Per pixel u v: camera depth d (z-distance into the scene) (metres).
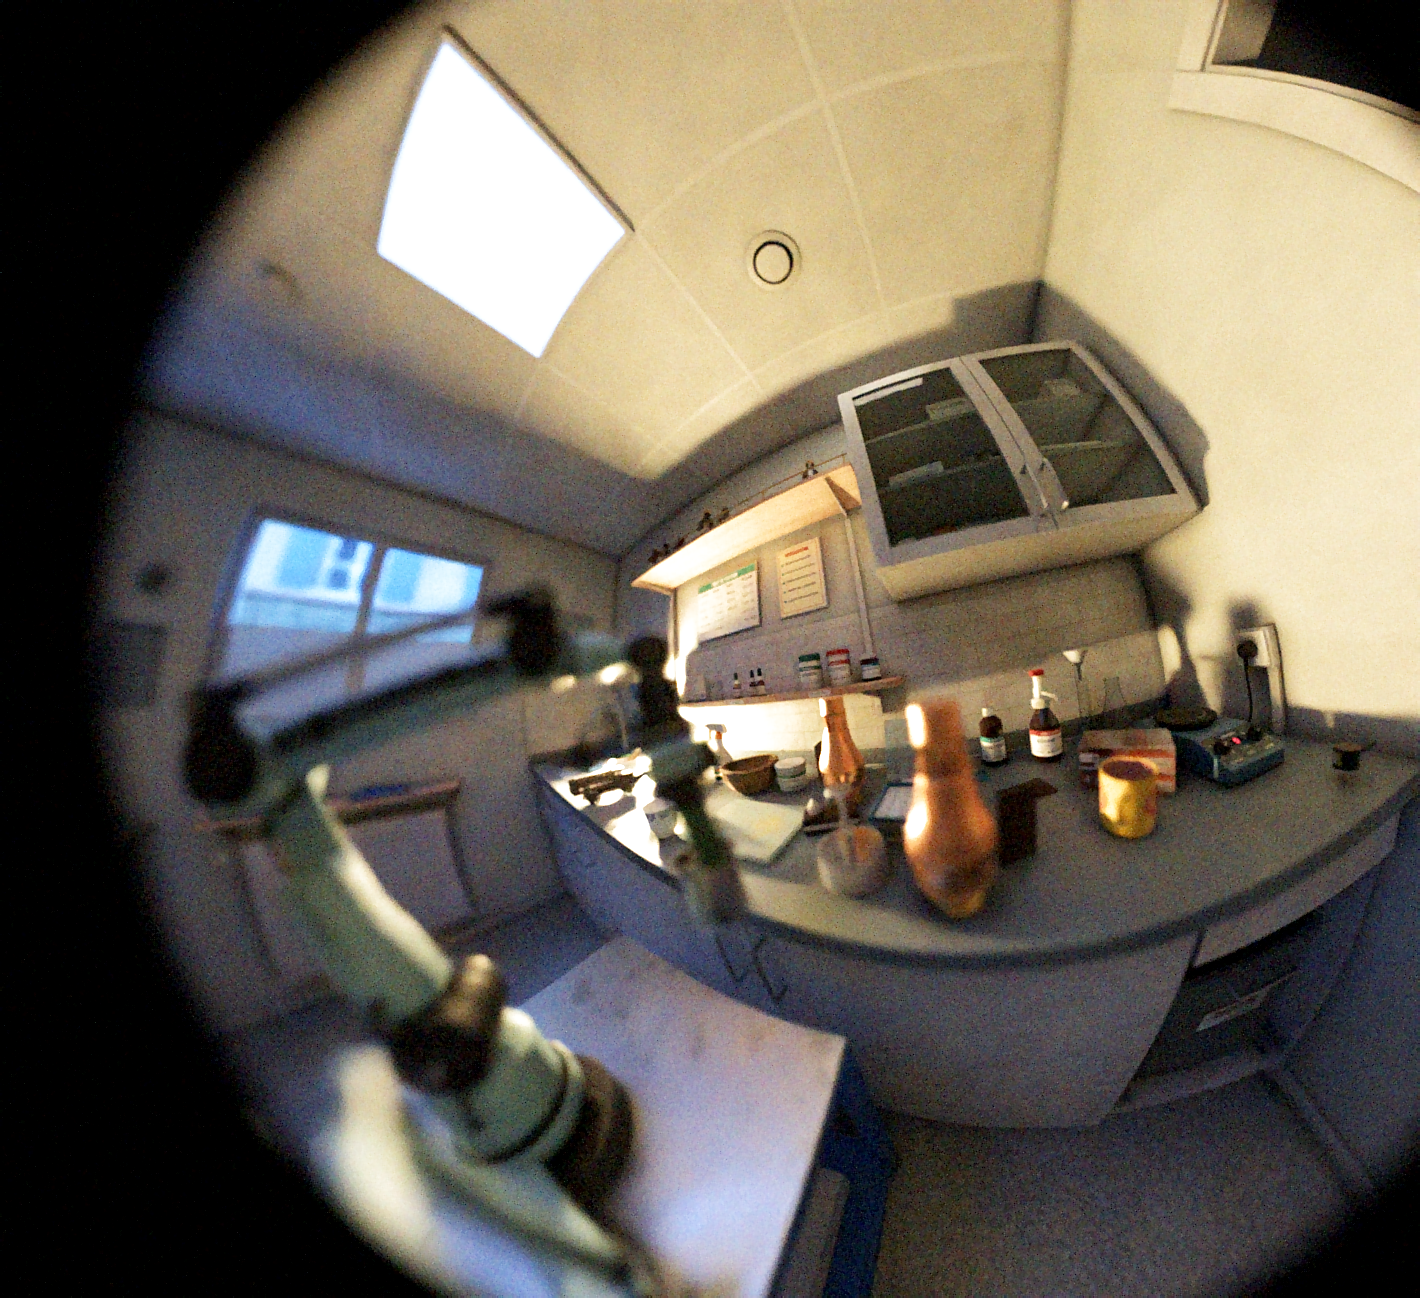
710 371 0.658
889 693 0.824
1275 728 0.173
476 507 0.622
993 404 0.478
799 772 0.681
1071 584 0.656
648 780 0.771
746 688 1.022
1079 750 0.385
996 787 0.487
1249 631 0.233
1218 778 0.189
